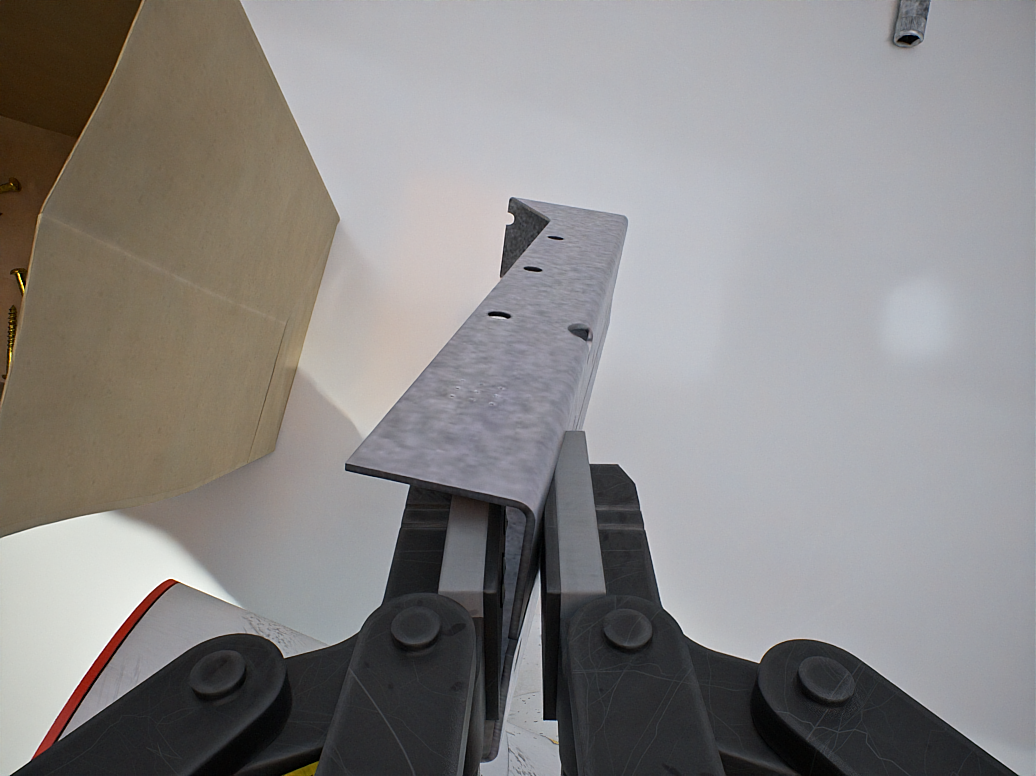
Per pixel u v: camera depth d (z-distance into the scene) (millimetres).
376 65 423
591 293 165
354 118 421
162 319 208
